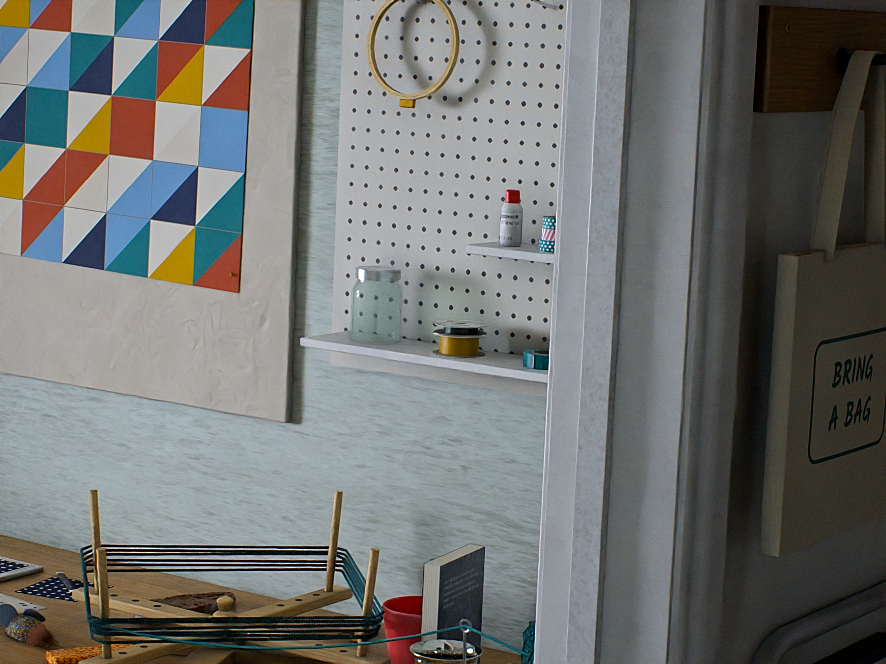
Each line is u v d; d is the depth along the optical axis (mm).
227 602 3049
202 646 3050
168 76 3419
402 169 3187
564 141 2155
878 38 2325
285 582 3402
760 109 2142
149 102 3445
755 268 2197
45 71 3561
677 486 2116
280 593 3409
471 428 3185
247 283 3371
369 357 3250
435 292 3175
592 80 2126
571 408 2172
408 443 3249
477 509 3192
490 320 3127
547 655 2214
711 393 2122
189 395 3456
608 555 2164
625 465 2144
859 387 2296
